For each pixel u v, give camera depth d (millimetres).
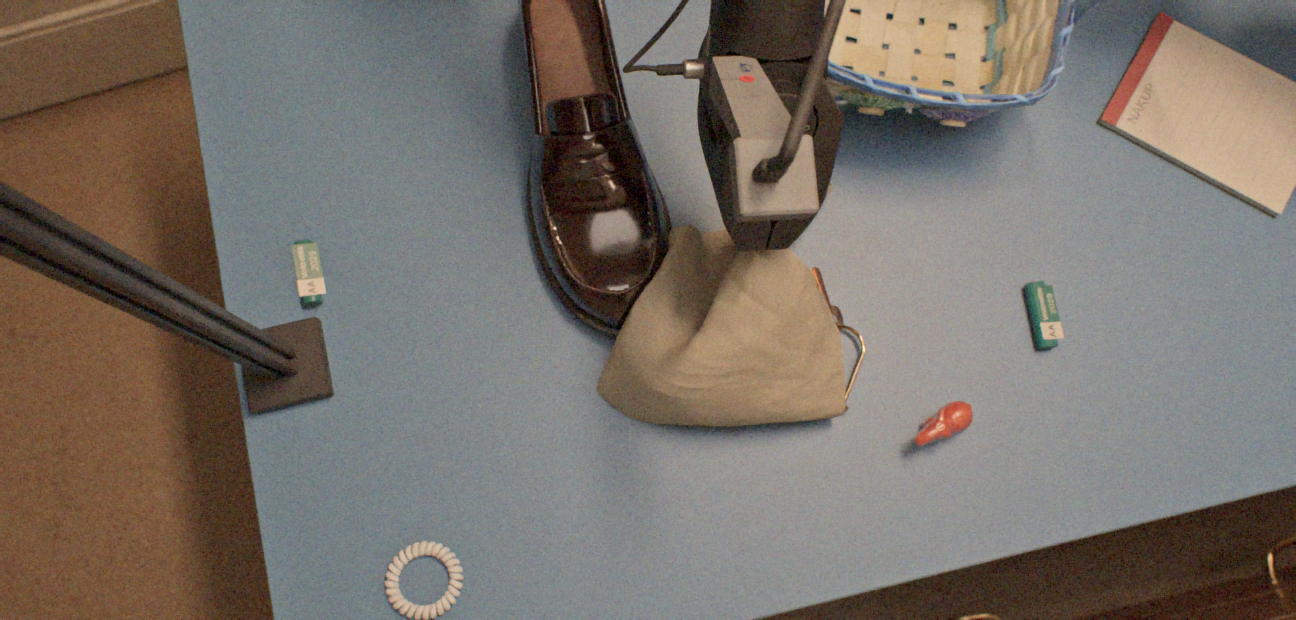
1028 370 795
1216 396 789
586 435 788
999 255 815
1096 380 793
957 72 845
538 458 784
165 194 1683
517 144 839
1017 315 804
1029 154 833
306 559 770
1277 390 789
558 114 755
